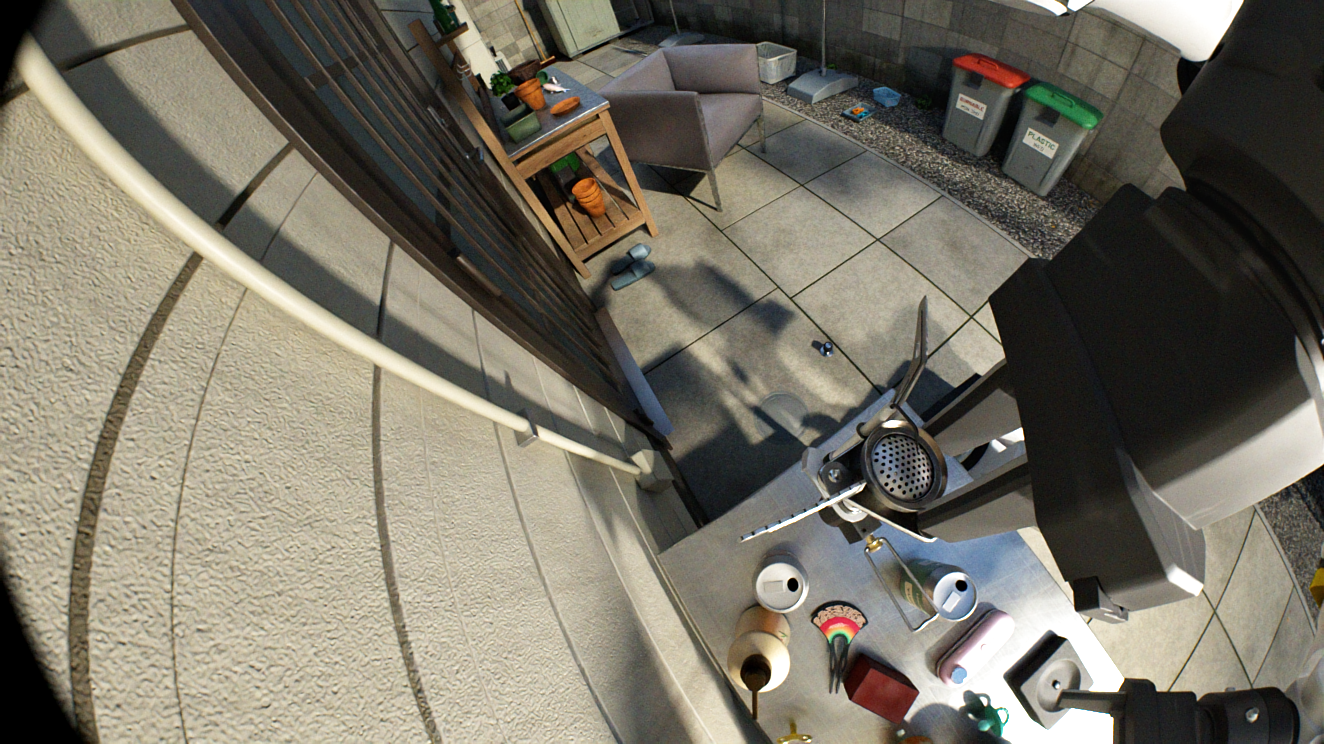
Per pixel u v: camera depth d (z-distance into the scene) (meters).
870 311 1.464
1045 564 0.823
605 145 2.710
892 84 2.406
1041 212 1.529
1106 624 0.631
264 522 0.088
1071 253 0.079
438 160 0.619
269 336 0.134
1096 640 0.251
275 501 0.099
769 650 0.284
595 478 0.519
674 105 1.444
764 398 1.372
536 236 1.293
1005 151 1.823
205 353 0.088
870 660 0.329
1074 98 1.193
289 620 0.073
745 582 0.427
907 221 1.674
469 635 0.158
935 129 2.046
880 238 1.658
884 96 2.209
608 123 1.358
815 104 2.440
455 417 0.289
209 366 0.089
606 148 2.677
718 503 1.208
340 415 0.166
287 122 0.181
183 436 0.065
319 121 0.261
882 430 0.138
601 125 1.348
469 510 0.235
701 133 1.524
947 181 1.773
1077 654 0.243
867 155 2.003
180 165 0.082
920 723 0.278
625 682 0.245
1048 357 0.074
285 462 0.114
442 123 0.781
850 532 0.165
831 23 2.467
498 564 0.225
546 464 0.404
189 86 0.082
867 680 0.296
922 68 2.079
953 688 0.291
